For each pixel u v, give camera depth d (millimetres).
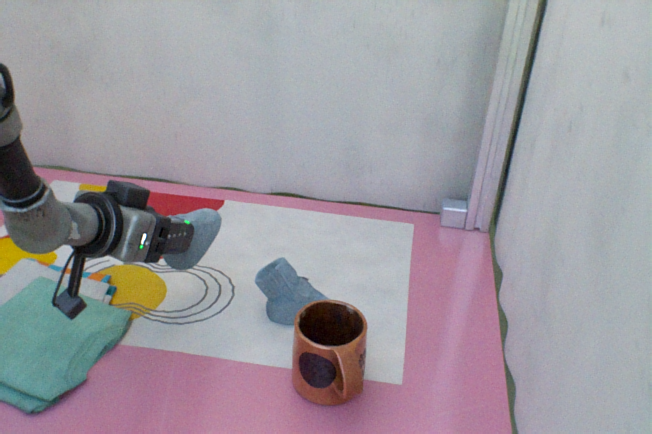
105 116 1087
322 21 944
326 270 930
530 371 671
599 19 567
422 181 1059
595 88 571
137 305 847
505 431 700
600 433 454
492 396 741
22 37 1039
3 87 485
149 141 1105
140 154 1120
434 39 933
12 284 832
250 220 1037
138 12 984
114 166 1137
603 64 557
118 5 984
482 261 970
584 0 644
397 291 896
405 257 968
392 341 810
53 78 1067
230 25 971
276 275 797
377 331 825
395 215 1072
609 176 495
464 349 805
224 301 862
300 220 1044
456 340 819
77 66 1045
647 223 420
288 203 1090
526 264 737
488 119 937
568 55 678
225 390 730
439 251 987
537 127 816
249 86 1012
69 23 1008
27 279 841
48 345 753
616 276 462
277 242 987
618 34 529
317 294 834
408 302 879
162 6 967
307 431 687
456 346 809
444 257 974
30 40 1039
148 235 670
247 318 835
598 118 547
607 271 477
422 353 796
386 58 961
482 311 870
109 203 649
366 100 1004
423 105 988
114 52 1027
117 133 1103
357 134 1036
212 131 1070
